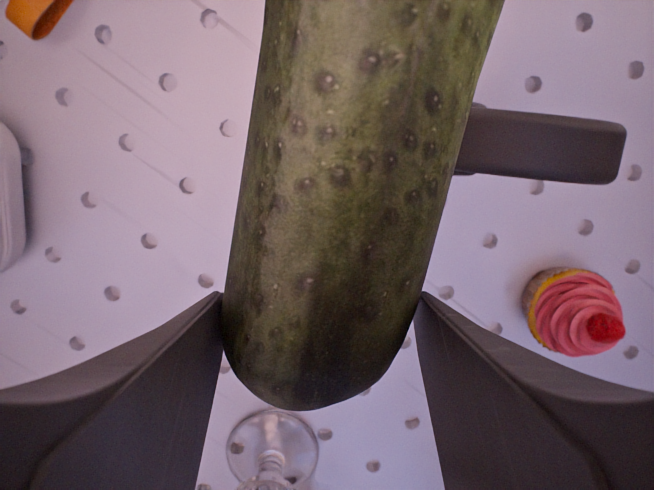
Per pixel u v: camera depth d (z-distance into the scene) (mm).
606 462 57
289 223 113
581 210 383
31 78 352
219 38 349
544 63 357
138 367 86
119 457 77
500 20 350
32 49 347
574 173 232
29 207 373
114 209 375
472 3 104
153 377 90
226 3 343
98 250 382
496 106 364
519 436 78
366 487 437
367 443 427
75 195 372
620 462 54
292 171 110
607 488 57
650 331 408
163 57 351
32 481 57
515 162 231
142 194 373
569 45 355
